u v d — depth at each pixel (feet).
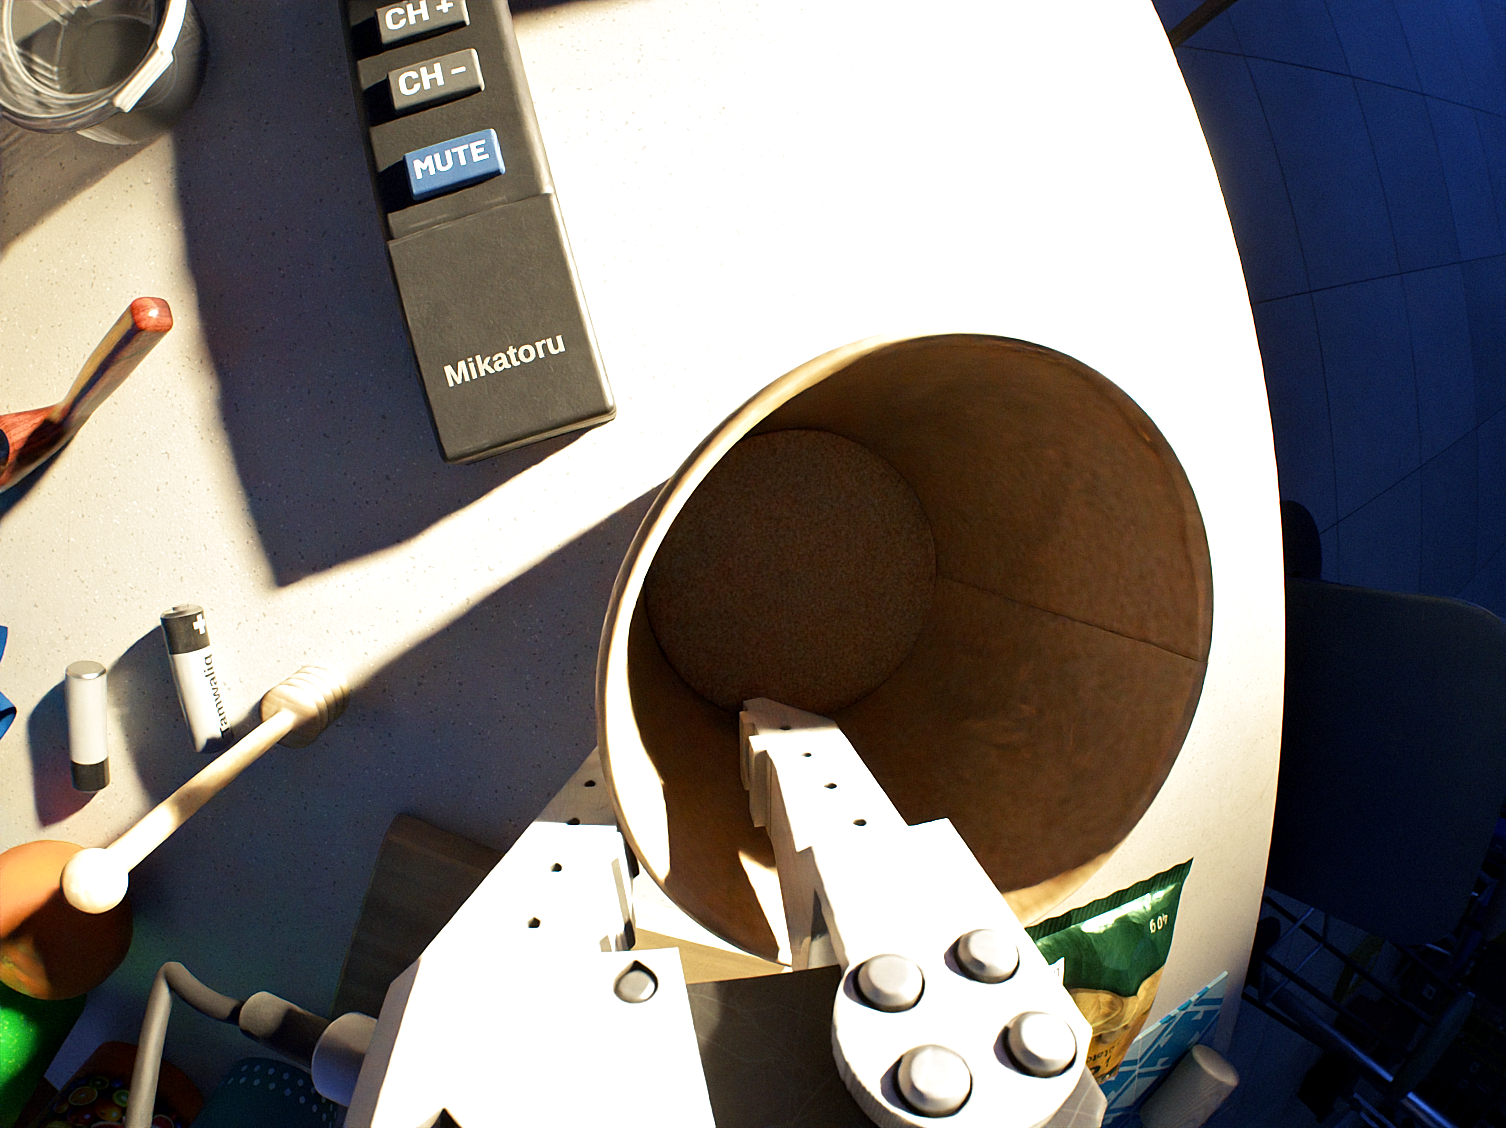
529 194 0.451
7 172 0.360
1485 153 4.257
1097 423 0.319
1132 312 0.676
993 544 0.534
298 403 0.505
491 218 0.447
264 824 0.566
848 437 0.597
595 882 0.229
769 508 0.593
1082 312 0.661
